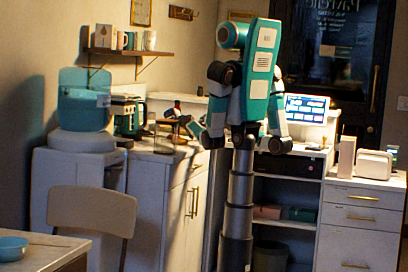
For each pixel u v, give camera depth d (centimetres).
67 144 334.2
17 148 329.1
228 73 350.5
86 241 258.1
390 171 444.8
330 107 482.7
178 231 394.3
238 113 364.1
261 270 459.0
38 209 340.6
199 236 441.0
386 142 641.9
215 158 446.7
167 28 516.6
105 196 319.7
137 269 375.6
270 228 507.4
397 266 439.5
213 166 447.6
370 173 444.5
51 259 234.4
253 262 464.6
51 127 359.4
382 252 437.6
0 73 307.9
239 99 363.1
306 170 437.0
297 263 505.8
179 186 386.2
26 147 337.1
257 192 486.0
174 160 366.3
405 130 637.8
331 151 462.1
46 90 349.8
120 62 437.7
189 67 581.4
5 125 316.7
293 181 499.9
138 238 373.0
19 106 326.5
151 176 367.0
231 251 377.0
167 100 485.1
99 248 339.7
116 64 431.9
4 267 222.5
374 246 437.8
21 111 328.8
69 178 335.9
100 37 382.7
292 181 500.1
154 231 371.1
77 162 334.2
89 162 333.3
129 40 408.7
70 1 363.8
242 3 643.1
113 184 363.0
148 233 371.8
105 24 381.4
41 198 339.5
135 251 374.3
